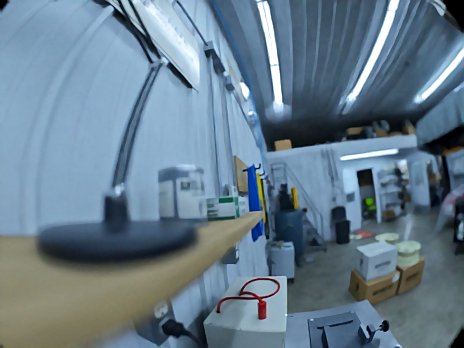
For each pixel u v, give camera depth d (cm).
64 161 16.2
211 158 73.5
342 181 376.7
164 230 10.2
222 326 27.2
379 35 98.1
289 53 195.9
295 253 269.2
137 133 17.5
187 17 57.1
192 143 54.5
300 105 350.2
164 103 42.8
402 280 78.6
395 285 83.4
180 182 24.5
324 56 188.2
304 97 318.3
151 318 18.1
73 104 17.0
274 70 234.7
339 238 327.9
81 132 19.0
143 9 26.7
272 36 159.5
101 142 23.4
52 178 14.0
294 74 245.9
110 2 15.3
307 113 390.9
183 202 24.1
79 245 5.7
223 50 140.7
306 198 410.5
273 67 223.7
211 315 31.8
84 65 17.3
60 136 15.3
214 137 74.6
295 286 197.9
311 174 413.1
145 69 34.7
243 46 187.0
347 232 321.0
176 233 10.5
